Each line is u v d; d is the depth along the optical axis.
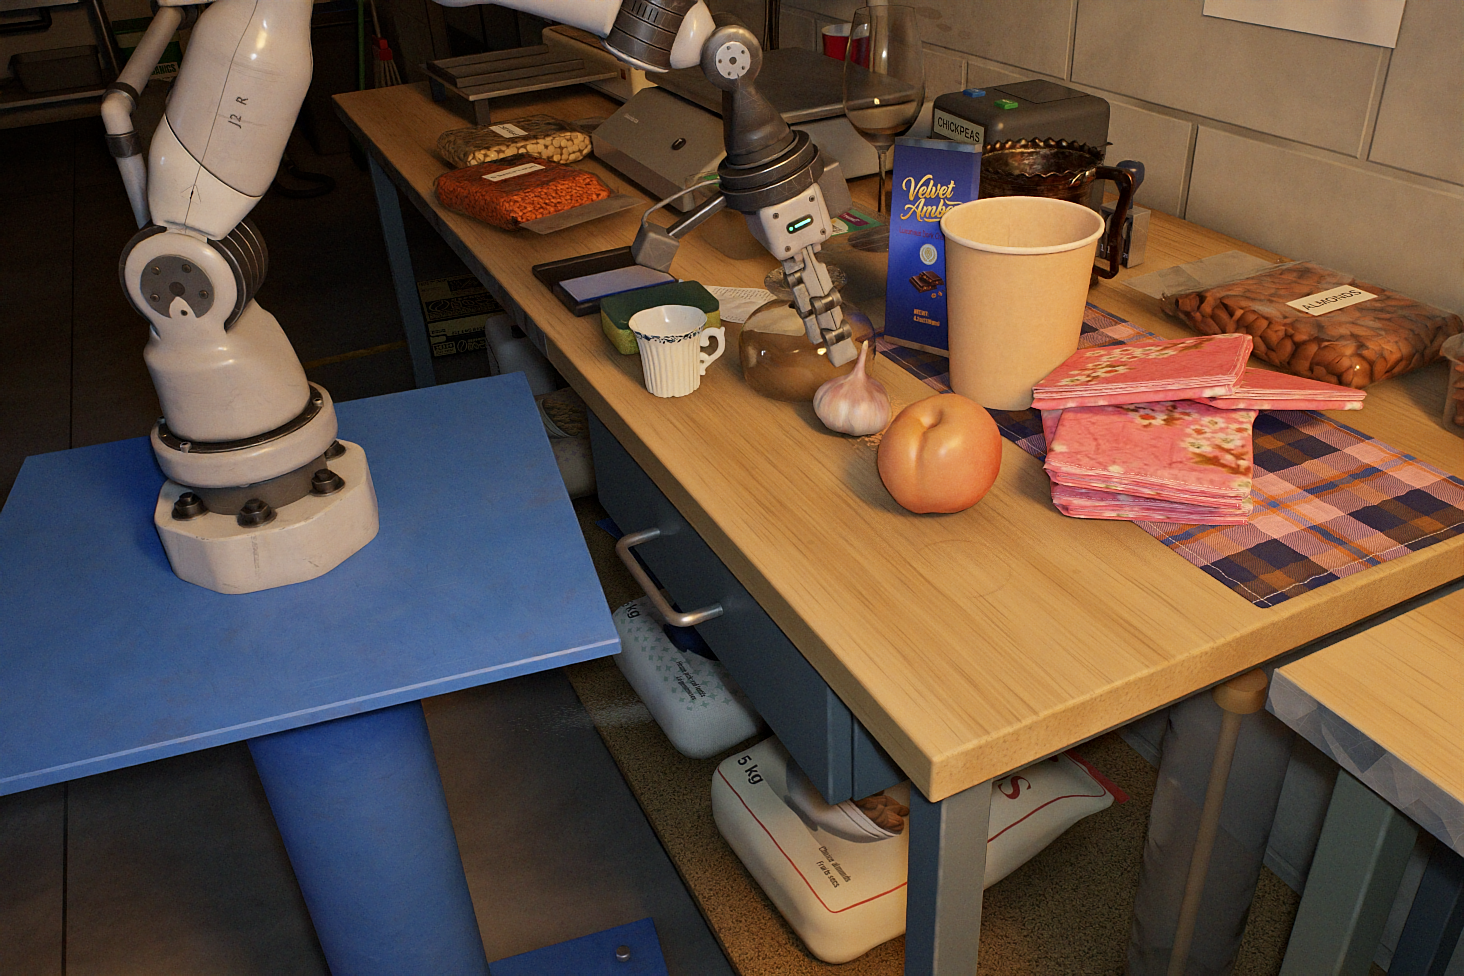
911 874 0.725
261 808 1.817
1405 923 1.146
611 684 1.688
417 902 1.004
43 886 1.707
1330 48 1.043
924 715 0.614
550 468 0.929
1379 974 1.229
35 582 0.828
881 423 0.857
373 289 3.712
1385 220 1.040
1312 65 1.063
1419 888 1.117
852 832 1.283
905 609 0.692
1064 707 0.615
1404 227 1.025
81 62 5.524
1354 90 1.033
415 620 0.767
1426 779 0.562
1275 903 1.310
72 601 0.806
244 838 1.766
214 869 1.717
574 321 1.090
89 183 4.955
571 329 1.074
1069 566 0.720
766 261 1.198
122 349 3.402
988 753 0.603
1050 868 1.368
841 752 0.751
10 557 0.858
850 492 0.807
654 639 1.589
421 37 4.464
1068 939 1.285
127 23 5.678
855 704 0.655
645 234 0.759
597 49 1.818
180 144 0.689
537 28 3.122
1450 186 0.978
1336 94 1.050
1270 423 0.857
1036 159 1.115
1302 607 0.676
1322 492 0.774
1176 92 1.214
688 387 0.944
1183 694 0.660
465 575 0.808
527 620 0.761
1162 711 1.512
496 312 3.219
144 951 1.600
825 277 0.786
